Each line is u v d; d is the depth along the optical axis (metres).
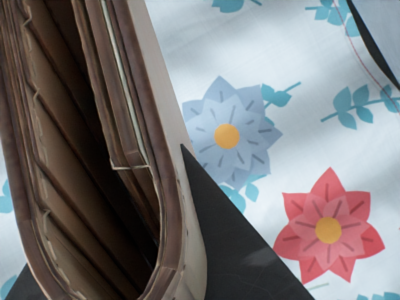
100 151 0.127
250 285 0.091
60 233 0.090
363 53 0.610
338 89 0.605
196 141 0.608
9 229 0.604
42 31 0.099
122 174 0.086
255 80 0.603
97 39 0.088
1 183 0.589
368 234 0.591
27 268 0.113
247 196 0.590
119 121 0.084
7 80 0.087
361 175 0.601
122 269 0.120
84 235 0.100
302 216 0.599
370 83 0.600
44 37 0.099
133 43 0.087
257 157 0.594
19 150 0.084
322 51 0.606
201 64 0.590
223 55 0.590
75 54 0.118
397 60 0.553
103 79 0.091
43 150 0.086
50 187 0.088
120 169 0.084
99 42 0.087
